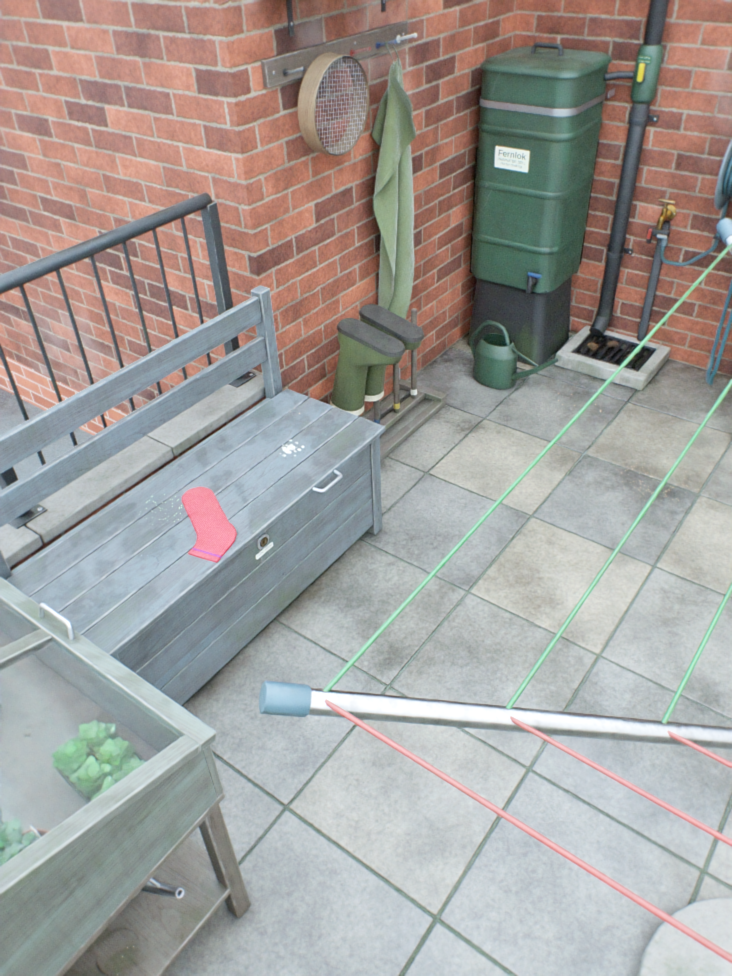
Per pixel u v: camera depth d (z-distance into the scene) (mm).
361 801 1944
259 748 2073
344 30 2390
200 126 2271
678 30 2855
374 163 2750
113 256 2898
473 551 2630
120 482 2280
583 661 2254
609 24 2982
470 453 3062
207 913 1601
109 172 2644
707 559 2556
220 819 1493
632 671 2226
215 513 2136
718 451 3010
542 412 3267
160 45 2197
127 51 2288
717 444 3045
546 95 2872
